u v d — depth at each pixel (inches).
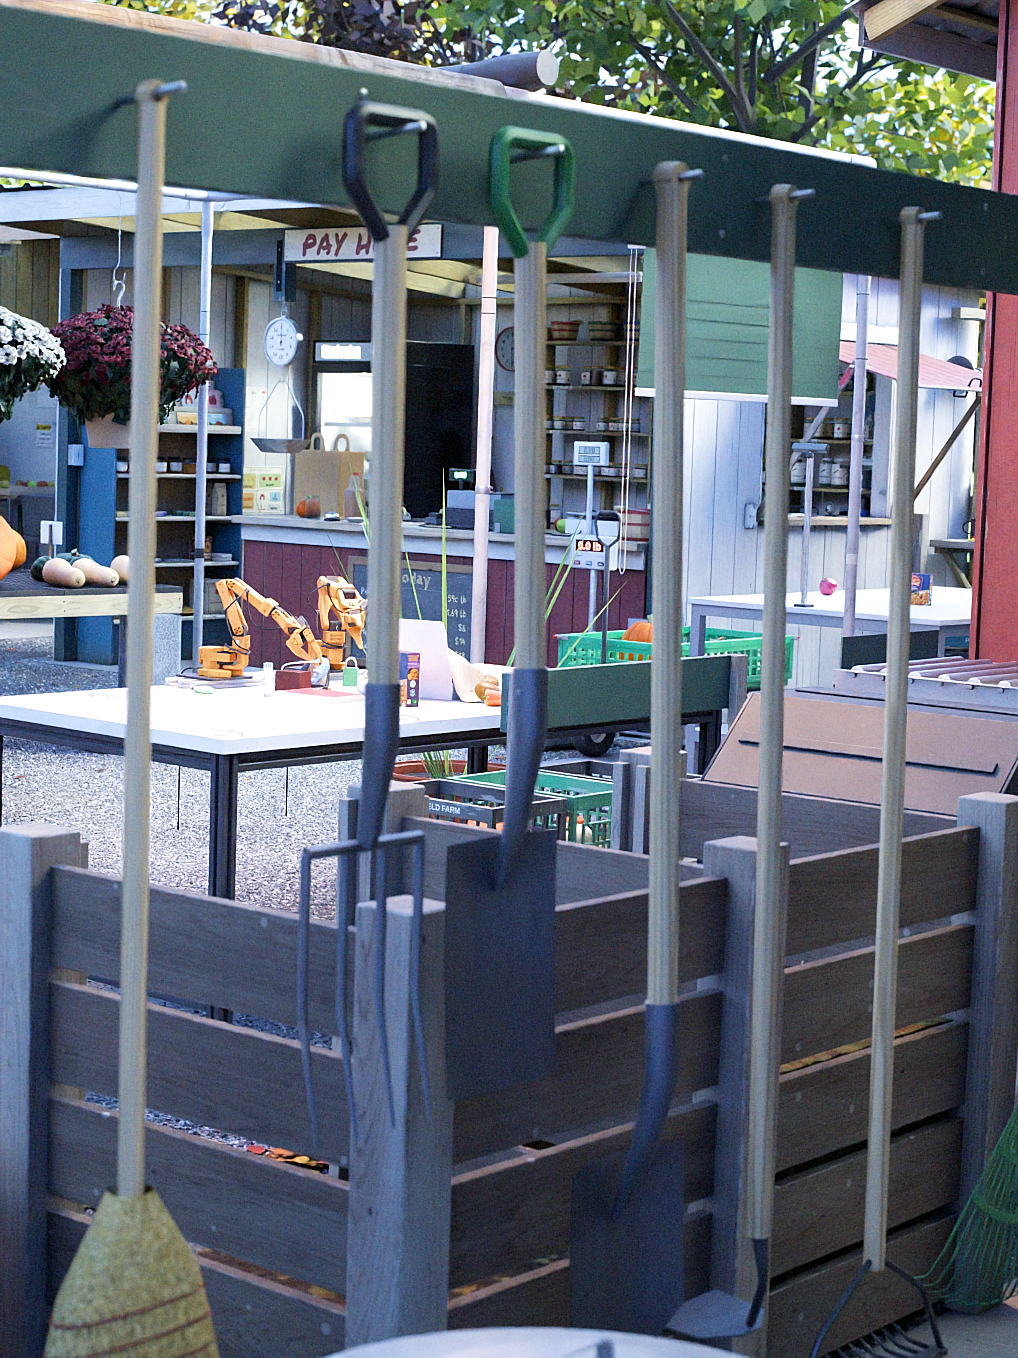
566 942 127.74
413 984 104.34
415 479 609.95
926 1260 159.35
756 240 120.71
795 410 559.24
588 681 203.00
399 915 116.26
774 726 120.88
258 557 526.73
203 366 416.94
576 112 109.48
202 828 345.84
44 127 87.31
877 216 128.74
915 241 127.88
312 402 621.30
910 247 127.93
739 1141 138.76
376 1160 118.07
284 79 95.91
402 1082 116.70
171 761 210.93
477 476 287.71
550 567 475.54
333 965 121.12
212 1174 127.57
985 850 159.48
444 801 201.25
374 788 100.21
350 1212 119.38
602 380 591.35
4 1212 136.77
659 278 112.39
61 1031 134.80
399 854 156.10
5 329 382.48
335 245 506.93
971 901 159.55
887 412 513.53
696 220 116.87
